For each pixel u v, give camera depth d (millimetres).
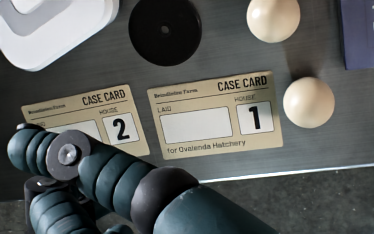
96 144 144
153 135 472
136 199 126
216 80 438
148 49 431
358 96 422
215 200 121
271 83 430
